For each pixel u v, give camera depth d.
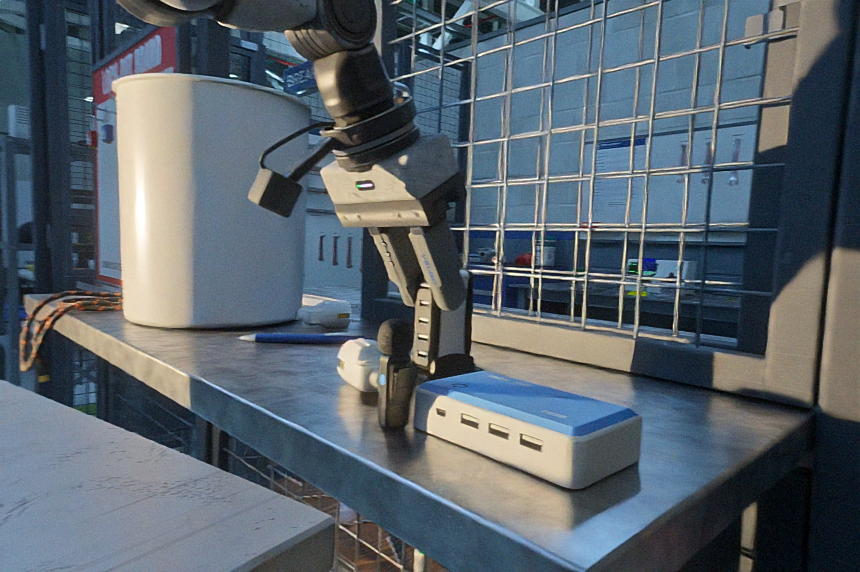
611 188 3.359
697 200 3.011
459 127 4.152
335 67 0.361
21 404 0.256
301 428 0.325
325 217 3.350
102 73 1.536
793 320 0.408
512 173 3.918
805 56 0.399
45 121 2.392
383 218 0.408
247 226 0.646
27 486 0.175
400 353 0.321
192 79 0.608
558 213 3.658
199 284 0.632
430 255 0.413
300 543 0.150
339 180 0.414
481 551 0.225
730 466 0.293
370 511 0.277
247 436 0.372
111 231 1.532
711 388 0.449
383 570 0.896
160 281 0.634
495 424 0.285
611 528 0.222
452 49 4.285
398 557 0.933
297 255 0.717
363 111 0.373
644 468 0.284
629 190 0.538
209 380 0.424
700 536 0.262
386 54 0.739
